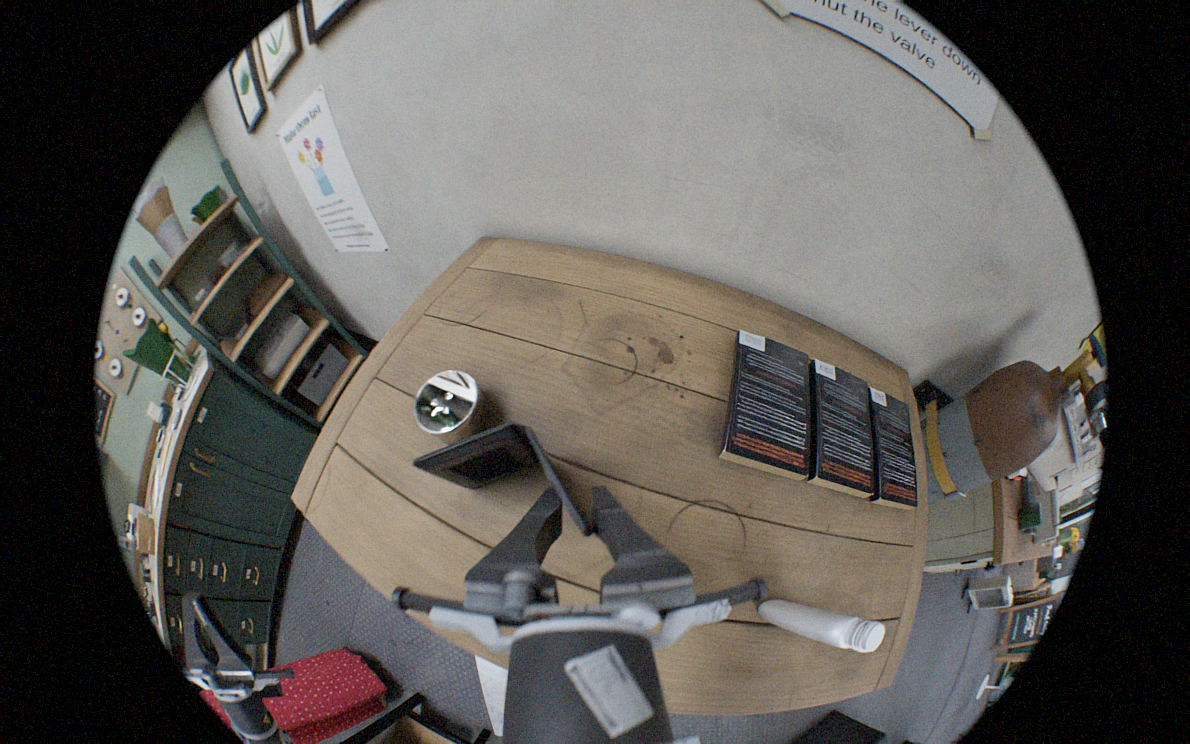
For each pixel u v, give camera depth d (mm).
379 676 558
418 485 255
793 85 118
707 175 273
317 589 718
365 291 857
